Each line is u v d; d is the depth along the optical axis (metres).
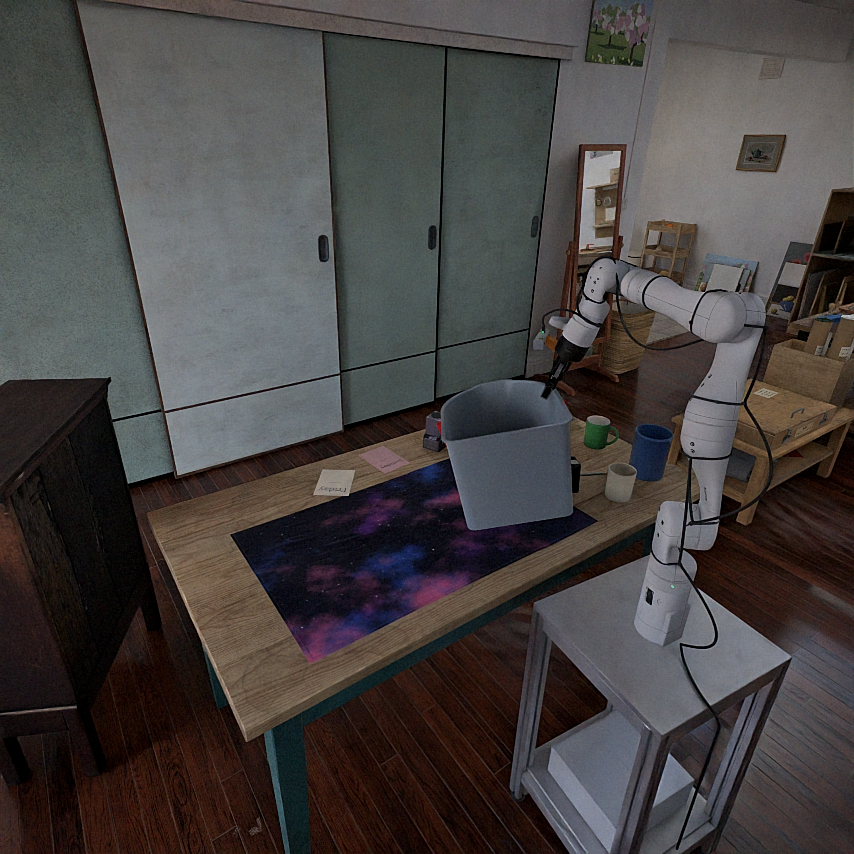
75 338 2.654
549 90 3.666
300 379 3.356
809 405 2.990
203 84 2.540
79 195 2.464
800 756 1.836
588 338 1.375
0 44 2.171
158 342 2.833
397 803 1.673
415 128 3.210
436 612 1.310
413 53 3.048
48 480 1.486
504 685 2.029
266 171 2.818
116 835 1.594
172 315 2.822
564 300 4.127
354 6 2.710
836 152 5.664
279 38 2.641
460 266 3.788
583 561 1.654
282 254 3.016
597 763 1.529
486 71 3.364
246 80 2.627
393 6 2.810
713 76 6.392
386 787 1.712
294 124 2.812
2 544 1.356
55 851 1.562
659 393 4.365
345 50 2.850
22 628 1.469
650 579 1.243
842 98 5.537
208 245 2.795
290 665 1.175
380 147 3.135
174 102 2.504
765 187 6.224
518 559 1.477
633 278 1.226
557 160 3.948
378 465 1.877
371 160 3.134
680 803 1.520
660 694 1.167
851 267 5.671
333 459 1.909
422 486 1.771
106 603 1.793
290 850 1.361
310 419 3.500
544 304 4.416
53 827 1.613
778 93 5.938
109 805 1.662
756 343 1.066
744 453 3.079
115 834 1.597
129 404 2.897
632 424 3.886
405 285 3.562
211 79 2.550
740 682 1.199
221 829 1.607
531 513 1.403
